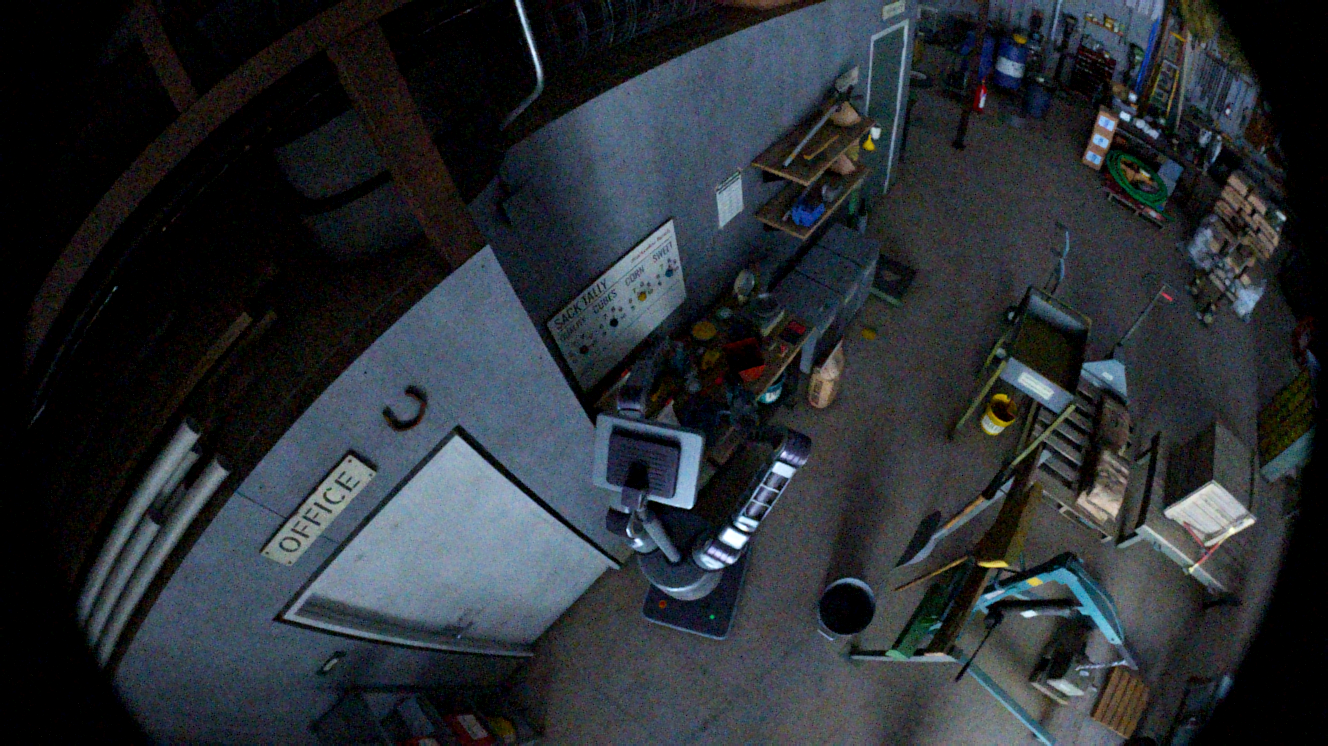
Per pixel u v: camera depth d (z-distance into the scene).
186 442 0.666
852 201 3.559
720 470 2.959
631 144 1.732
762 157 2.433
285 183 1.437
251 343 0.962
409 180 0.810
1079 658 1.644
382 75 0.646
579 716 2.301
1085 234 3.950
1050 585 2.199
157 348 1.102
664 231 2.147
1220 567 1.418
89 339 1.903
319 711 1.197
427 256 1.068
